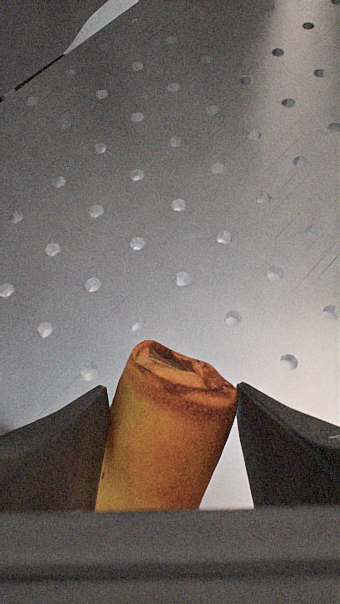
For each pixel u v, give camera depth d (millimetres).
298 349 320
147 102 439
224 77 444
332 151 392
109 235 377
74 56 479
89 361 331
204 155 404
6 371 334
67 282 362
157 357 150
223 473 290
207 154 404
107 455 140
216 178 392
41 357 336
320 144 397
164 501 132
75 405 116
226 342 327
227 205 379
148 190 393
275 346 323
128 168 406
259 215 371
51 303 355
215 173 409
